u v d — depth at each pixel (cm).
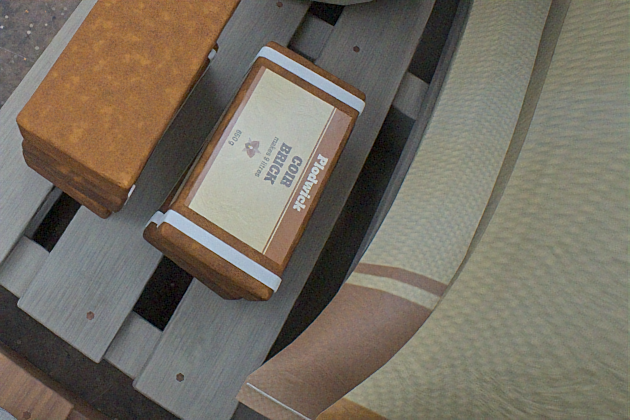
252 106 47.1
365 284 43.6
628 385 23.4
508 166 32.6
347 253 63.6
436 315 29.5
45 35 73.8
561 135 28.6
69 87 41.9
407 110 59.9
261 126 46.5
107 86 42.0
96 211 51.0
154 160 55.3
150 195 54.1
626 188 24.9
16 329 61.3
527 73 42.3
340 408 30.8
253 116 46.8
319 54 61.2
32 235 63.4
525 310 25.3
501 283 26.8
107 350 50.8
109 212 49.1
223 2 44.8
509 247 27.6
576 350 24.1
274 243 43.2
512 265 26.8
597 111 27.6
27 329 61.3
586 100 28.5
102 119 41.1
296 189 44.8
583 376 23.9
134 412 58.6
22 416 47.0
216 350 49.4
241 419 48.9
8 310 61.9
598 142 26.6
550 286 25.0
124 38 43.5
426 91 60.7
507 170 32.4
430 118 52.6
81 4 61.1
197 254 42.9
